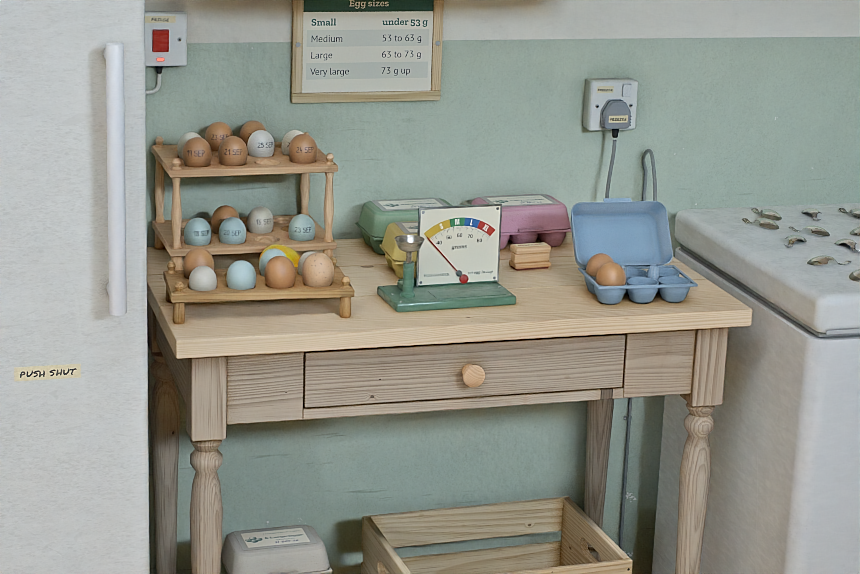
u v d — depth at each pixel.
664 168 3.312
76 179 2.342
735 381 3.042
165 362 3.084
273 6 3.037
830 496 2.860
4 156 2.309
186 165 2.894
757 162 3.360
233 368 2.679
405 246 2.768
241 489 3.256
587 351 2.831
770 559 2.947
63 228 2.355
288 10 3.046
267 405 2.710
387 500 3.341
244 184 3.106
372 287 2.894
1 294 2.356
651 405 3.438
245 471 3.249
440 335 2.720
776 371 2.898
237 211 3.115
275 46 3.056
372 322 2.721
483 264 2.880
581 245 2.973
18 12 2.266
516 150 3.224
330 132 3.122
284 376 2.705
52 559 2.473
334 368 2.723
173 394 3.102
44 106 2.306
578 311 2.809
